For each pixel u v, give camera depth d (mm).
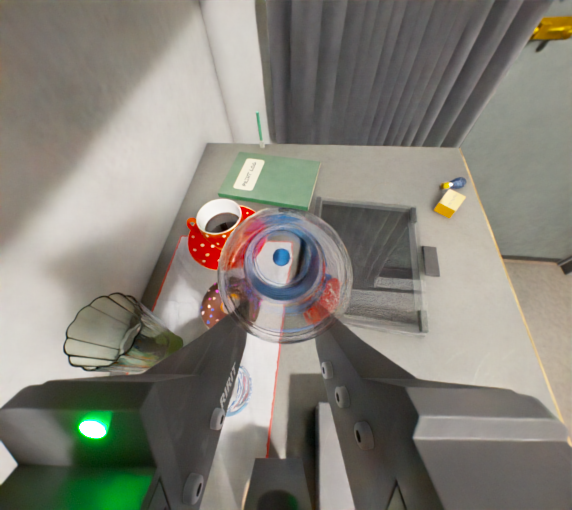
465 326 388
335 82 627
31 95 256
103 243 359
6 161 239
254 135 851
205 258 462
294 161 589
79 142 311
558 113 749
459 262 444
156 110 454
